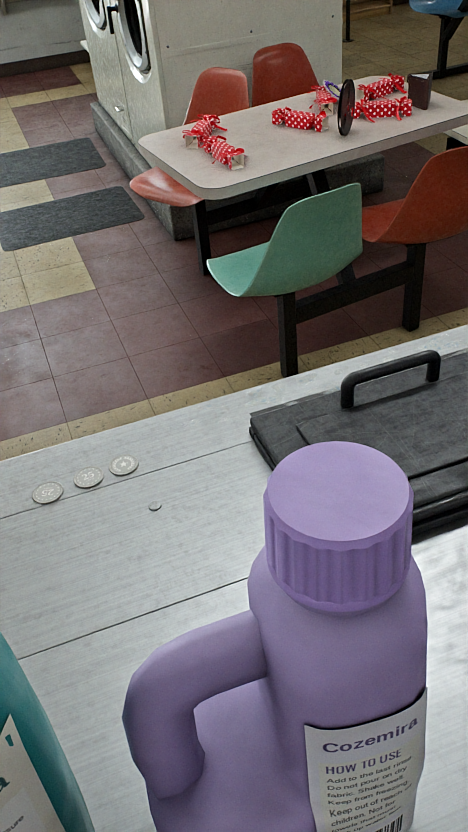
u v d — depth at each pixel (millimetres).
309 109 2892
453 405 599
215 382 2828
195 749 333
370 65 5826
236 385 2802
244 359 2929
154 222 3965
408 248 2786
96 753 425
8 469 617
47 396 2846
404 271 2781
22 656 478
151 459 612
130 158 4246
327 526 248
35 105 5734
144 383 2860
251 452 608
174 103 3433
